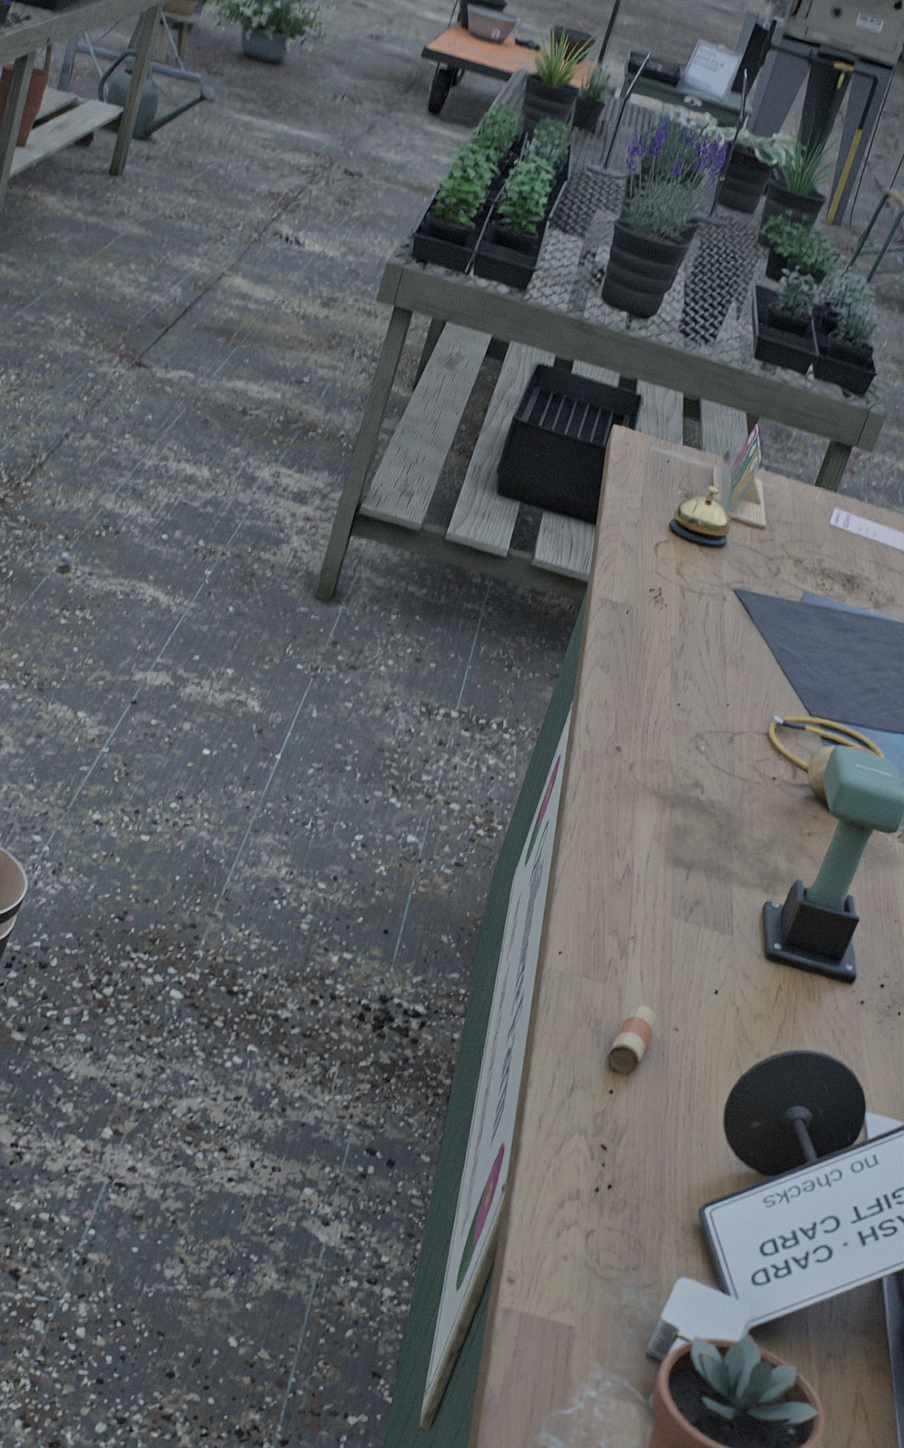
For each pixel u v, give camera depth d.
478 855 3.905
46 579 4.462
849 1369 1.452
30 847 3.500
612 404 5.370
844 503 3.352
